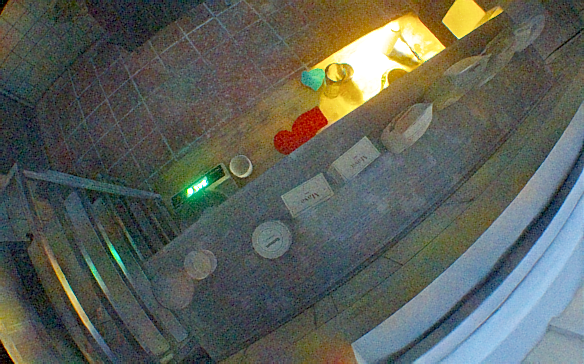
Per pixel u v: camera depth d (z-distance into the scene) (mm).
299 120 1317
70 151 2204
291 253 744
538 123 611
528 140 581
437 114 792
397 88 801
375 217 756
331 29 2341
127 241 968
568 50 1015
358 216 756
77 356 768
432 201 761
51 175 656
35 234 486
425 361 342
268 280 735
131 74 2294
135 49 2188
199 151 1306
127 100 2261
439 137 784
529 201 411
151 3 1761
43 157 2116
